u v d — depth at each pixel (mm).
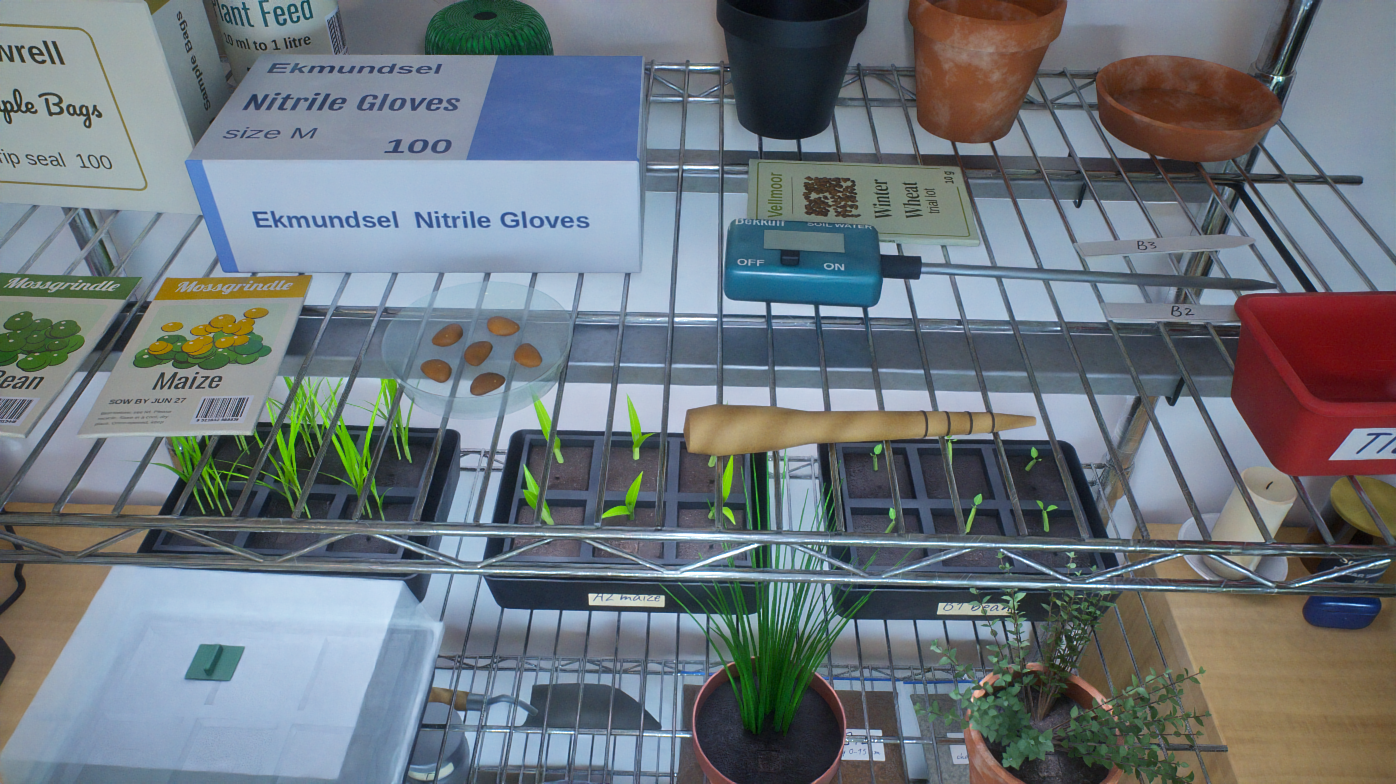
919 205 584
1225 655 944
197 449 804
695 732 673
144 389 465
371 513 866
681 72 779
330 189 504
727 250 522
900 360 504
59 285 522
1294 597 994
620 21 754
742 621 616
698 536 413
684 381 507
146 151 552
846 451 922
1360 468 427
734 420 430
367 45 771
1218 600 990
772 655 662
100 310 507
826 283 507
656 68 737
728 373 503
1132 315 514
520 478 886
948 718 653
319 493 872
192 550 825
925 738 774
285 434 924
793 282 508
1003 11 652
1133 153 814
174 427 447
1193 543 411
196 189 503
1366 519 951
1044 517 848
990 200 844
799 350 509
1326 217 847
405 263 533
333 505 862
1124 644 1098
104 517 416
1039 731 692
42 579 1009
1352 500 969
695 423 429
